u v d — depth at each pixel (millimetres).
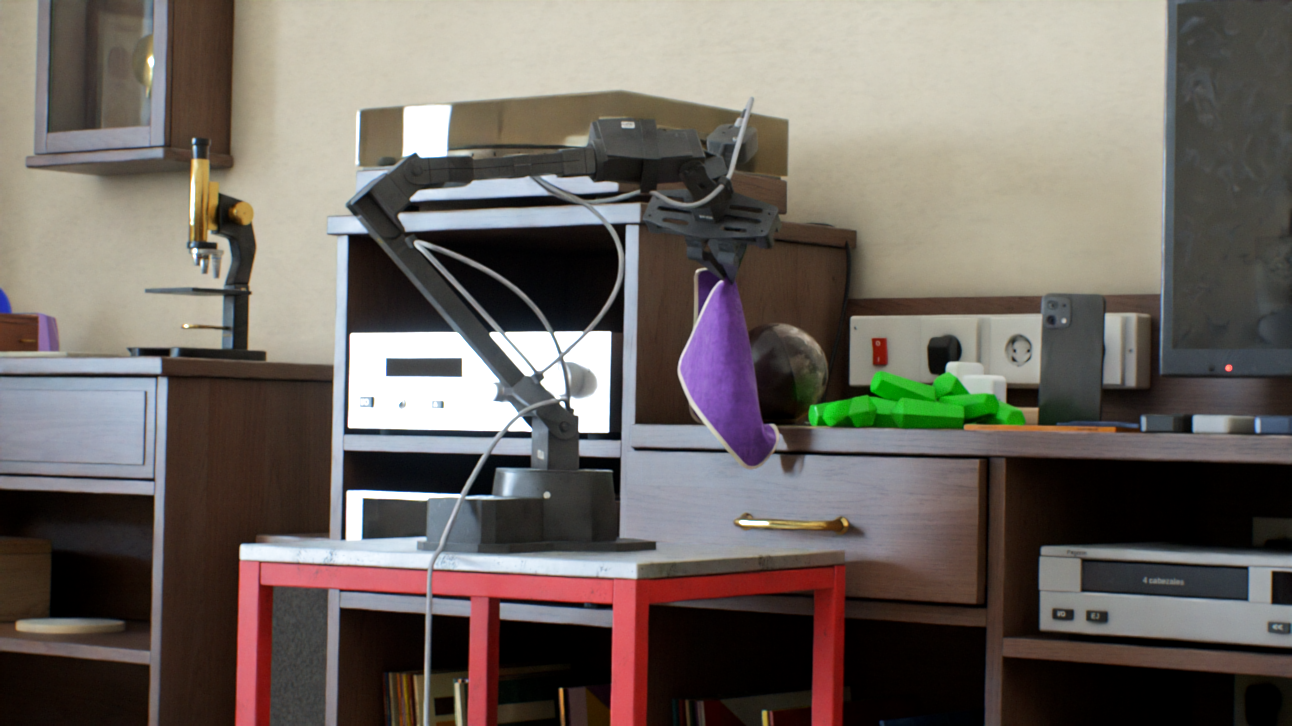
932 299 3585
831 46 3717
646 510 3270
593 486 2932
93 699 4514
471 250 3789
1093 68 3479
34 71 4689
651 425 3280
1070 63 3498
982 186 3569
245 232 4101
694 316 3202
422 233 3544
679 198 3127
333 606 3593
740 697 3403
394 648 3668
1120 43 3457
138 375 3883
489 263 3818
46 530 4597
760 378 3277
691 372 3181
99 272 4574
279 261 4325
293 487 4014
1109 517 3185
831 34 3718
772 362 3275
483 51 4087
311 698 3783
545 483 2915
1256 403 3309
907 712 3456
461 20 4115
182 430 3845
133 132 4329
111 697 4489
